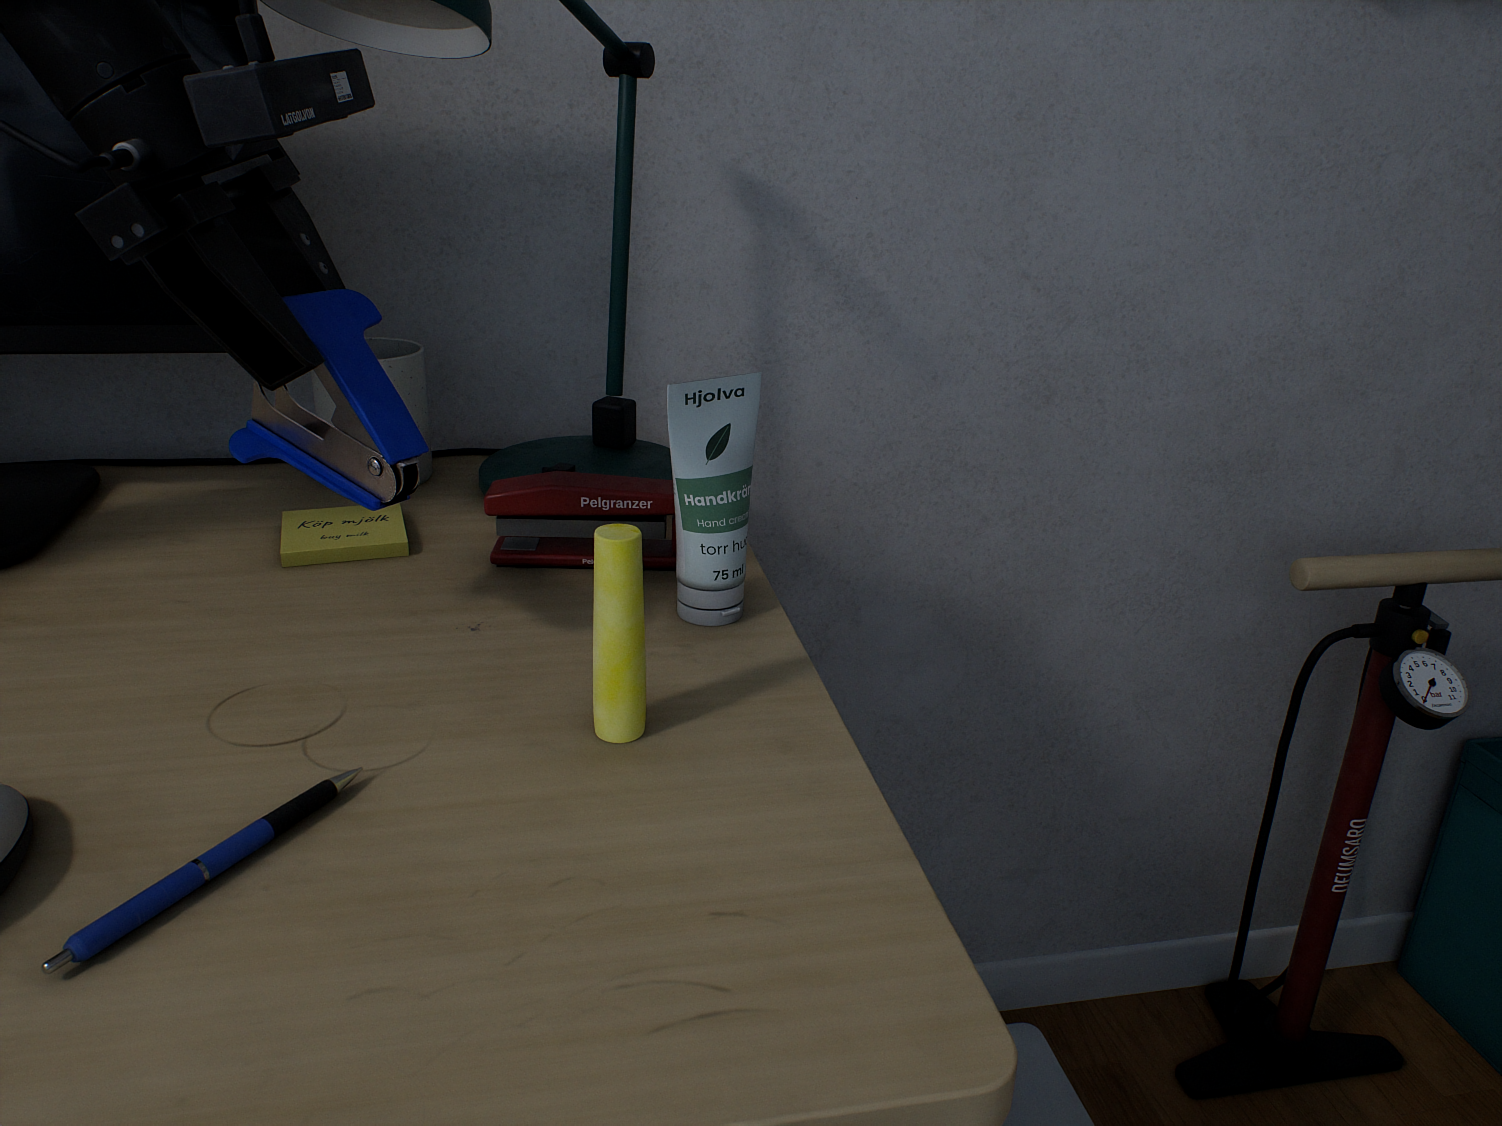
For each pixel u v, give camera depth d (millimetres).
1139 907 1370
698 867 457
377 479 541
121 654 604
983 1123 366
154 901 415
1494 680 1346
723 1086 358
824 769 525
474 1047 369
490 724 551
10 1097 346
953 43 954
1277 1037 1290
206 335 735
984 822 1274
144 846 457
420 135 900
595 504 711
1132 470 1142
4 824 434
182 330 731
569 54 900
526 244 947
